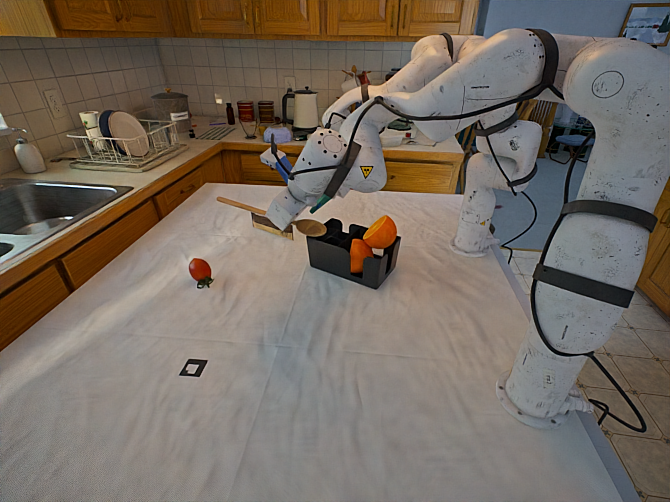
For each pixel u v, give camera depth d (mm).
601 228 404
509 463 582
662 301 2060
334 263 1001
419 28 1759
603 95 382
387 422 639
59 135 1634
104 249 1165
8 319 884
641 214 402
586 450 603
